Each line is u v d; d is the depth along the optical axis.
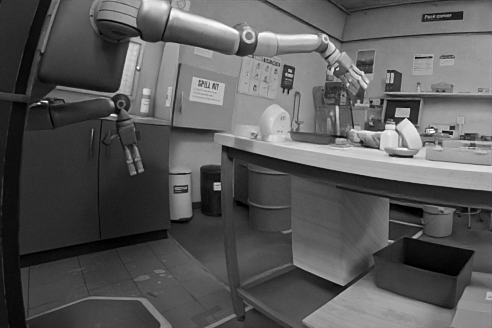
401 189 0.633
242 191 2.139
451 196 0.601
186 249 1.110
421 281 0.978
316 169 0.707
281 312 0.907
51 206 0.501
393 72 3.458
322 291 1.180
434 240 2.193
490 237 2.331
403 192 0.631
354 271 1.128
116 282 0.587
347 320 0.770
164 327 0.379
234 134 0.849
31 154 0.449
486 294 0.768
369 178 0.659
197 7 1.757
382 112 3.448
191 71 1.601
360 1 3.873
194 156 1.814
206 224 1.549
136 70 1.192
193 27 0.453
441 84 3.316
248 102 2.466
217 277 0.984
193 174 1.787
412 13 3.798
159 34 0.379
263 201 1.809
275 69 2.794
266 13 2.605
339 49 4.030
